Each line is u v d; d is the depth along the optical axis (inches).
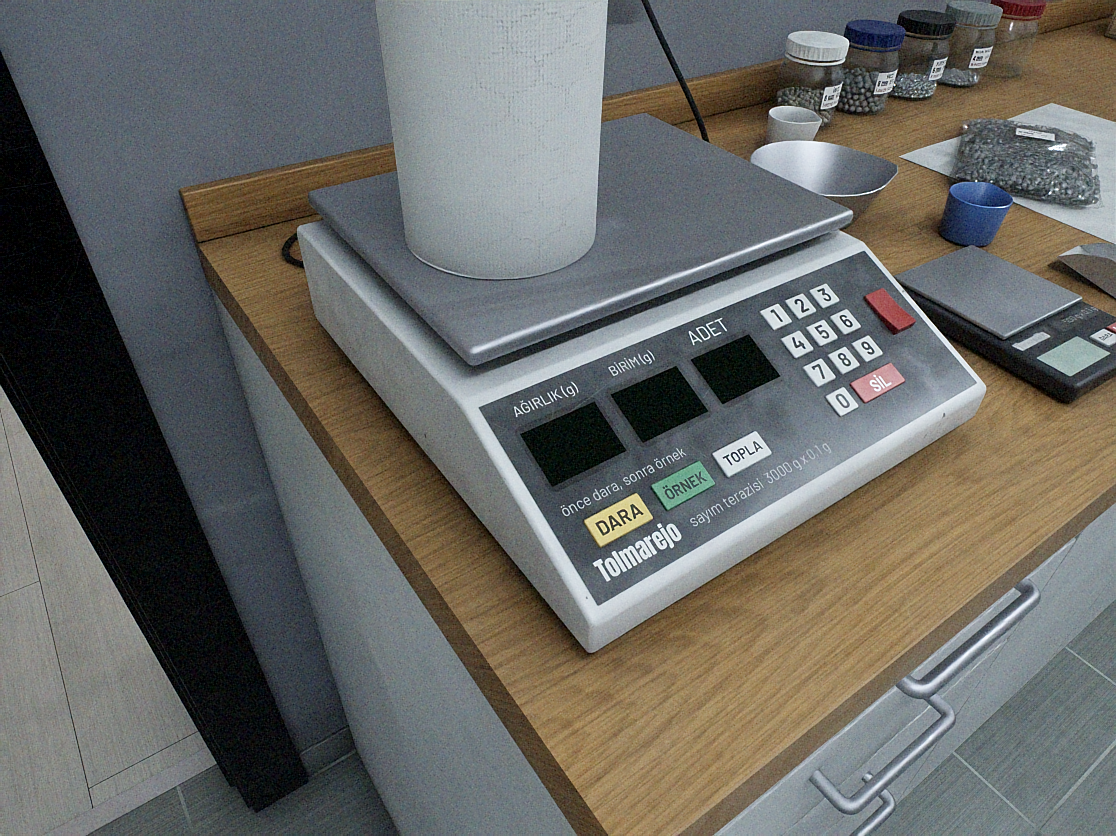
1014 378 21.12
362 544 20.42
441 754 22.14
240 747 41.43
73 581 58.00
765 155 28.89
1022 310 22.13
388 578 19.13
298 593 38.42
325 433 19.08
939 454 18.69
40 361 24.81
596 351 15.85
